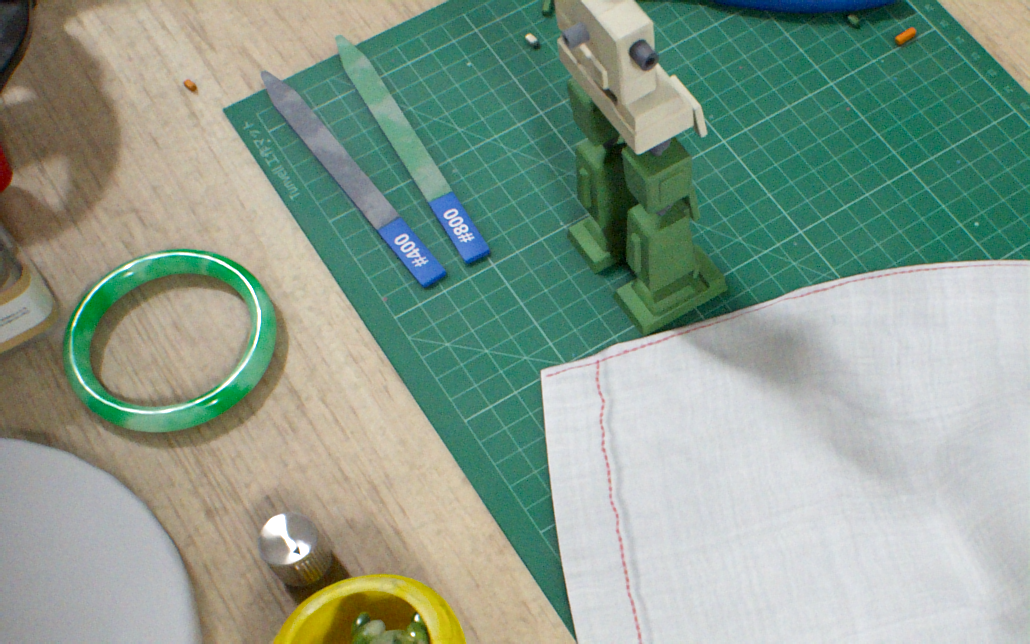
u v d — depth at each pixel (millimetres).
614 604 438
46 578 429
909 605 429
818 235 503
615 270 497
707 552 444
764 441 455
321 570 443
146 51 543
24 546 433
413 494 462
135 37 546
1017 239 502
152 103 532
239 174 518
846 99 530
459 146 521
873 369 474
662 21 547
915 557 442
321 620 419
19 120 529
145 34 547
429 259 496
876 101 529
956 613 429
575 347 483
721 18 547
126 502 445
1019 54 542
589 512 452
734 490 450
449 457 468
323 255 500
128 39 546
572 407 471
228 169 519
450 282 495
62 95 534
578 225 499
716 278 487
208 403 466
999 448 441
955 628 427
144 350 486
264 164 517
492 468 464
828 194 511
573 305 491
